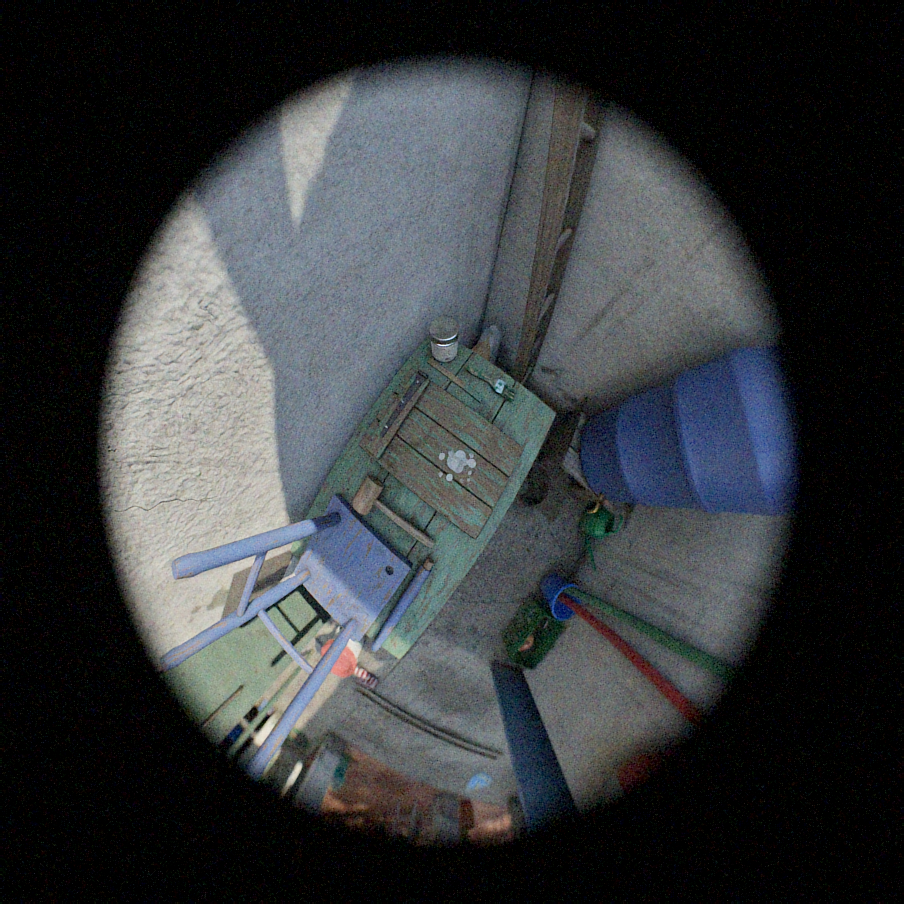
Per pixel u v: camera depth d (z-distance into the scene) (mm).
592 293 536
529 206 407
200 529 184
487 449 520
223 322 126
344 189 142
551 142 122
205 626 205
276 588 311
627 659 438
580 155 186
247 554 176
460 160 216
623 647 460
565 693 554
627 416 574
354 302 314
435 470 510
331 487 521
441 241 384
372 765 731
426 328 638
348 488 521
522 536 1213
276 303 181
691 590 362
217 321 118
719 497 230
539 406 566
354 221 193
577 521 1223
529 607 1052
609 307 525
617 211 257
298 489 464
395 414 515
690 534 479
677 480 354
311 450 448
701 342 308
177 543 138
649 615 478
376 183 166
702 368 273
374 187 169
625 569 753
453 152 192
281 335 218
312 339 280
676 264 238
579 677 565
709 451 243
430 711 929
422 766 758
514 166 312
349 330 351
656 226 212
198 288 80
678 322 342
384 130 104
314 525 355
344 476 527
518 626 1009
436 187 243
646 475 475
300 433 379
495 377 582
